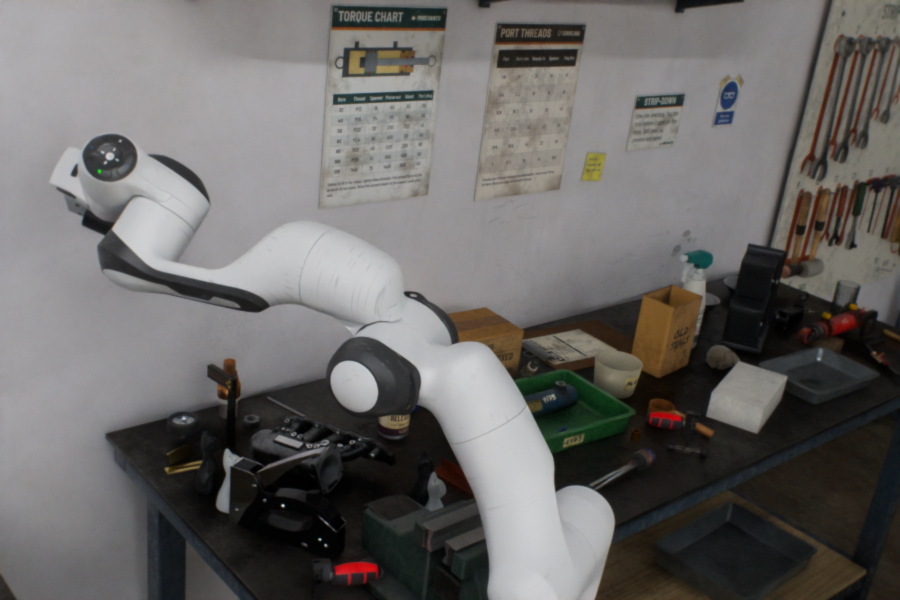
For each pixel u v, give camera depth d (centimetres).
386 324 126.6
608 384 232.5
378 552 163.8
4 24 161.0
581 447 211.2
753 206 328.2
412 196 230.5
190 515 174.0
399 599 156.9
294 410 210.7
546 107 248.0
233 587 165.4
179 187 135.8
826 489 385.0
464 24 221.9
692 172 298.9
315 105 204.7
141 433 196.9
